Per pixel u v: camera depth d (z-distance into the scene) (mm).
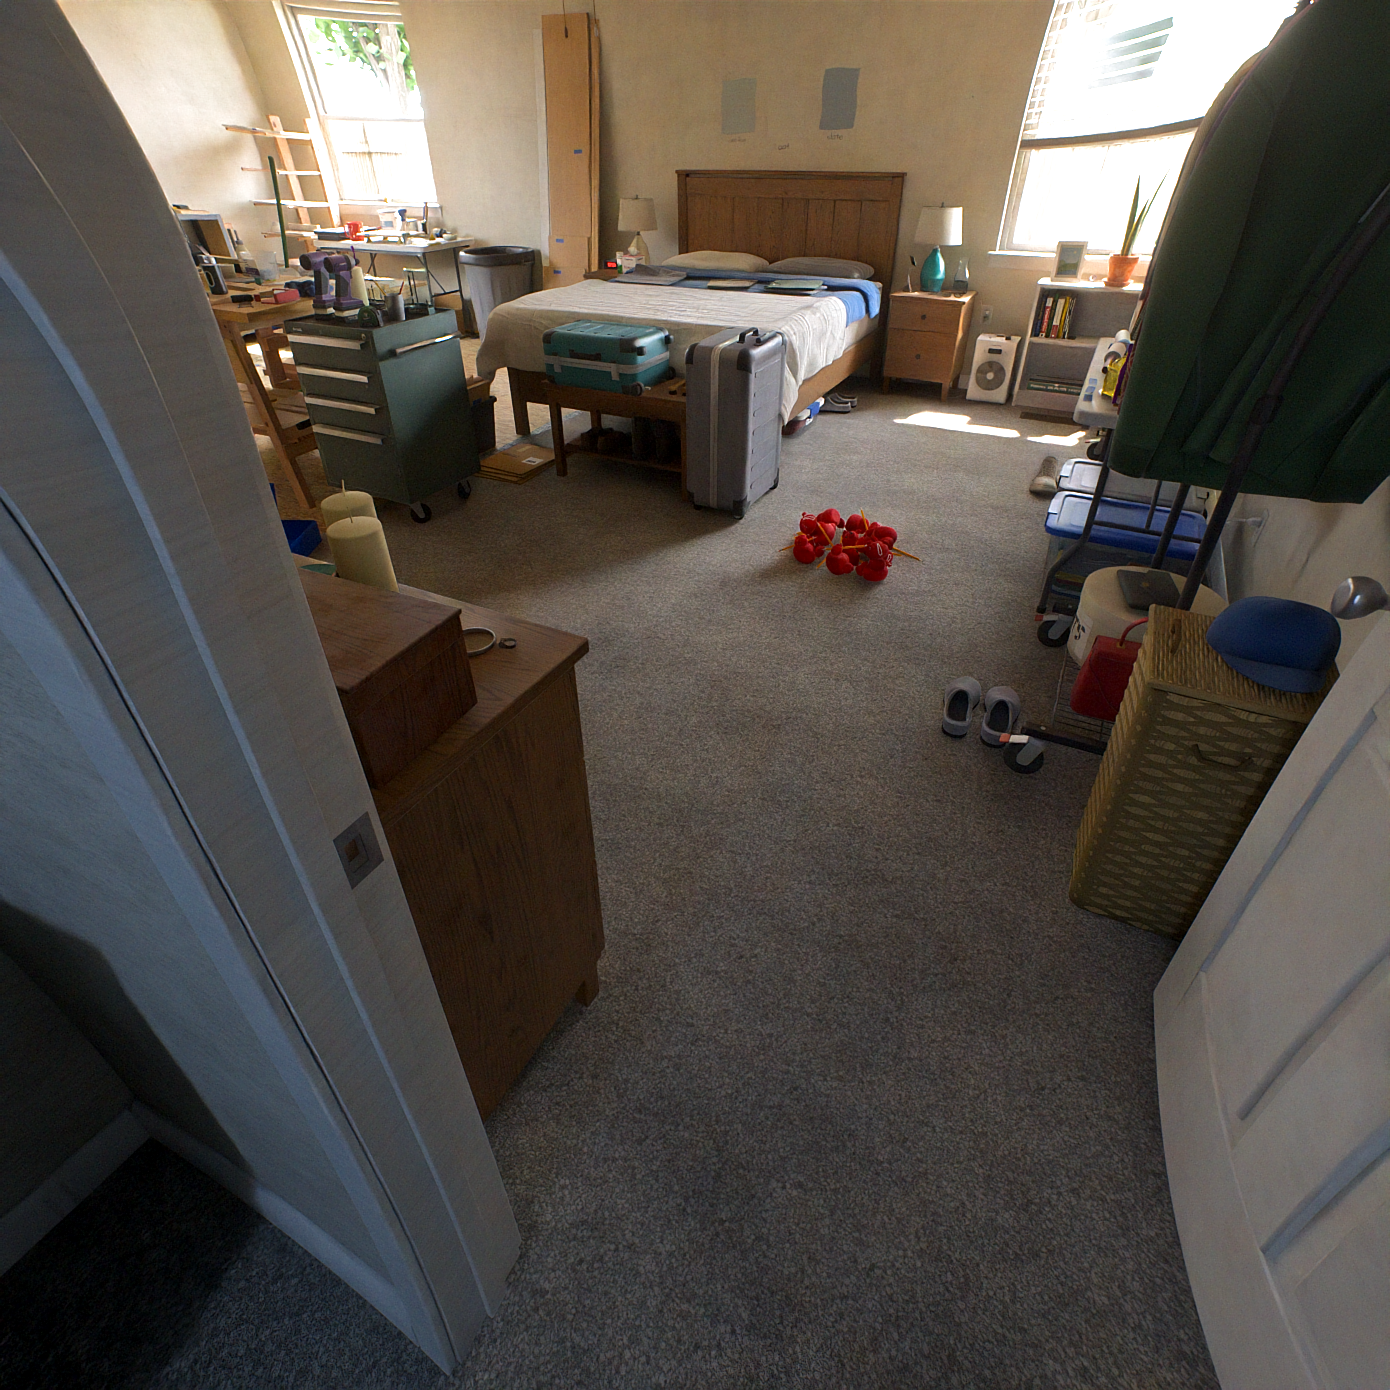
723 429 3237
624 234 5707
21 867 804
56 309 371
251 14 6269
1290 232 1386
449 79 5724
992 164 4479
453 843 977
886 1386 1083
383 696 821
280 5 6180
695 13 4796
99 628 425
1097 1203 1247
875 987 1559
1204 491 2879
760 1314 1130
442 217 6336
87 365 383
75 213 382
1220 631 1418
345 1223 1044
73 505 400
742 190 5113
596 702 2346
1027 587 2914
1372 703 995
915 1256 1185
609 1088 1398
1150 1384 1117
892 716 2279
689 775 2074
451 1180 915
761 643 2612
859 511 3515
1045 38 4183
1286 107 1331
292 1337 1142
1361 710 1013
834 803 1984
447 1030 856
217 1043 845
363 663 808
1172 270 1437
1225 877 1303
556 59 5244
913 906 1721
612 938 1658
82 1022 1156
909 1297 1148
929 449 4182
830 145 4804
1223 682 1353
